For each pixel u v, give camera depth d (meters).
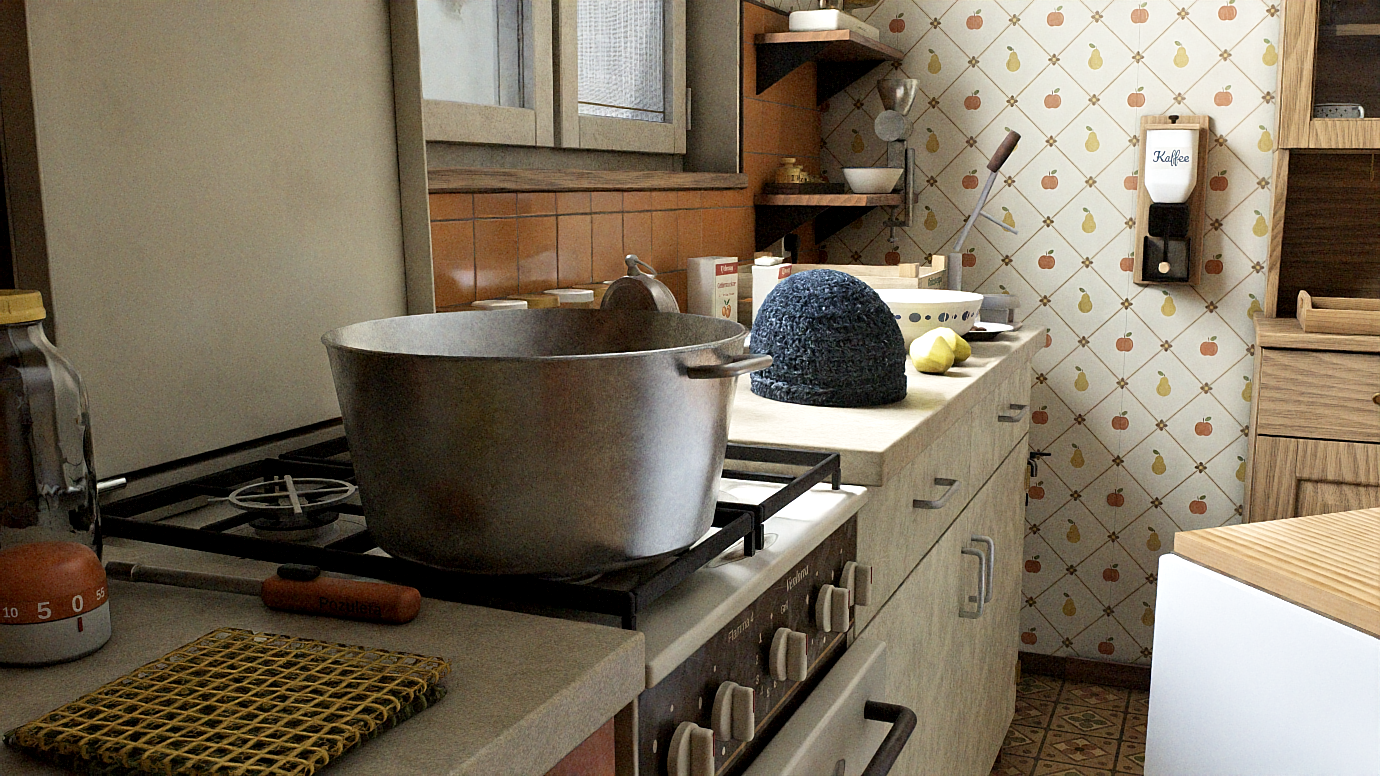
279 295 1.198
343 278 1.285
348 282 1.293
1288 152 2.285
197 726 0.556
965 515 1.790
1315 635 1.072
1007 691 2.322
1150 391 2.707
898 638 1.445
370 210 1.322
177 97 1.070
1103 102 2.653
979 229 2.801
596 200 1.905
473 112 1.754
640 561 0.831
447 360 0.757
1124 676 2.811
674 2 2.349
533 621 0.742
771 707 1.011
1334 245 2.503
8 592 0.653
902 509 1.419
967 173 2.792
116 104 1.010
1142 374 2.708
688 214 2.232
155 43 1.045
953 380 1.657
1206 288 2.628
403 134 1.354
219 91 1.116
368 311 1.325
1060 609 2.859
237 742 0.541
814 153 2.877
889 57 2.726
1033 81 2.704
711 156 2.466
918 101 2.811
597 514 0.799
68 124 0.967
